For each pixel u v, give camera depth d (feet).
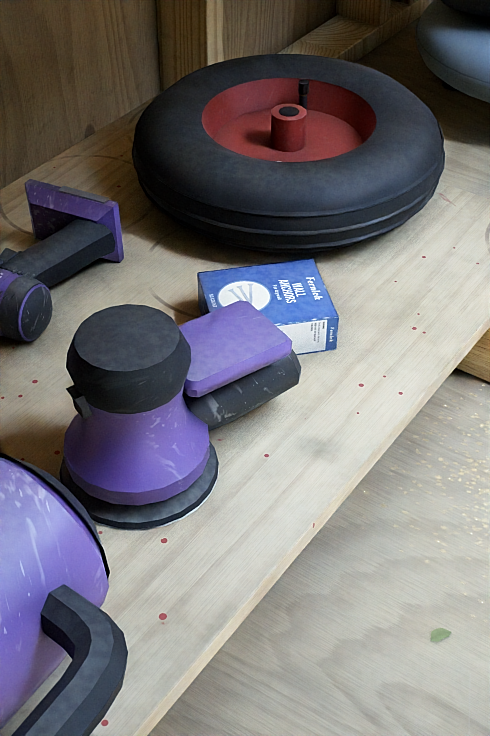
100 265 3.383
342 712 2.854
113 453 2.489
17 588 1.933
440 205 3.650
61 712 1.753
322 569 3.218
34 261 3.139
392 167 3.322
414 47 6.012
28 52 4.142
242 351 2.571
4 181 4.312
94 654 1.833
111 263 3.391
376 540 3.303
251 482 2.674
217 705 2.870
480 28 4.944
